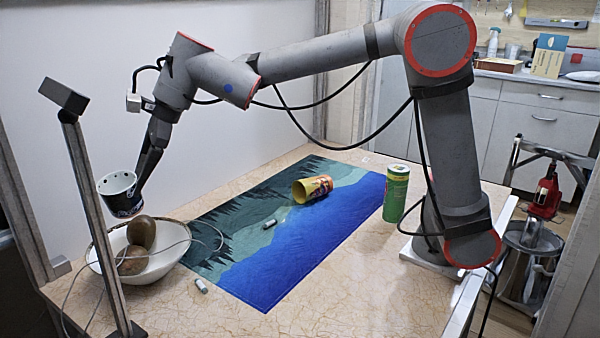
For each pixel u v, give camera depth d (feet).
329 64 2.726
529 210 5.881
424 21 2.046
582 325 4.828
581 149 8.220
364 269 3.246
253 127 4.751
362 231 3.750
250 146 4.799
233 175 4.681
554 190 5.513
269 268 3.235
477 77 8.936
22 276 4.652
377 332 2.655
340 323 2.722
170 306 2.842
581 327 4.843
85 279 3.086
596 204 4.277
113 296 2.355
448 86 2.186
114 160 3.359
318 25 5.219
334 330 2.666
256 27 4.344
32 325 4.595
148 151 2.570
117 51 3.130
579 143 8.204
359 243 3.574
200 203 4.185
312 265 3.278
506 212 4.125
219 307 2.840
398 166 3.738
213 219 3.898
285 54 2.731
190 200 4.213
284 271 3.204
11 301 4.624
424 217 3.269
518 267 5.903
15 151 2.722
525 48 9.709
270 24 4.518
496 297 6.411
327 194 4.400
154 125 2.576
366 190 4.499
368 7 5.066
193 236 3.630
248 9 4.175
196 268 3.221
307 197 4.087
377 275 3.181
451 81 2.176
